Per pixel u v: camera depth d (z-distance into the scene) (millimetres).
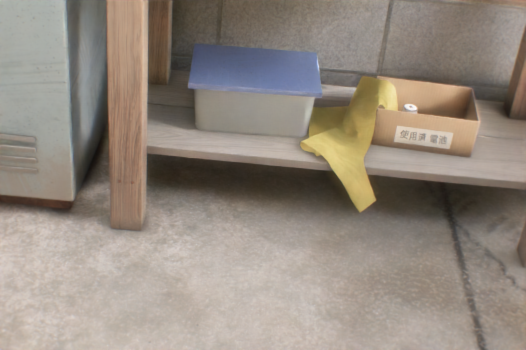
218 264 1686
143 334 1502
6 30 1527
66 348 1457
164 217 1804
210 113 1864
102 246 1702
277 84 1739
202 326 1532
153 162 1985
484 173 1751
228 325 1541
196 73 1748
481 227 1878
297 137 1808
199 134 1782
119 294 1585
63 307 1542
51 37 1531
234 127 1820
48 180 1701
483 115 1974
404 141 1796
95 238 1722
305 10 1959
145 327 1517
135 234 1745
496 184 1742
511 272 1750
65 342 1468
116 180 1685
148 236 1743
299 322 1565
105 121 1994
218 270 1671
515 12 1942
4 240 1691
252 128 1824
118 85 1569
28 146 1659
